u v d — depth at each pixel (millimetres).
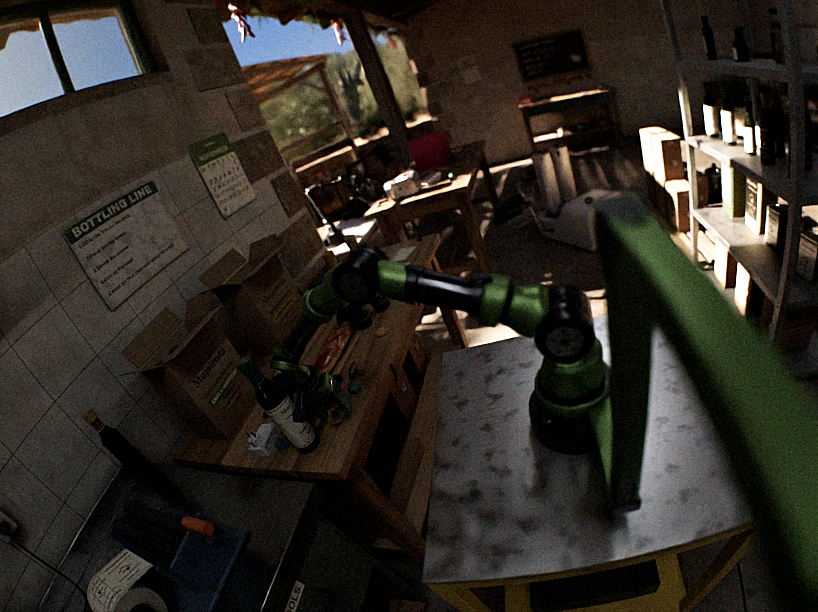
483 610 649
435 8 4487
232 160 1476
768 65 751
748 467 81
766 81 3038
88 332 838
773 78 668
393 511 1027
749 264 1203
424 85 5298
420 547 1136
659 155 2216
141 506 620
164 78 1096
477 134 5668
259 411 1060
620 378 289
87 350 828
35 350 667
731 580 814
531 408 650
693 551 957
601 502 506
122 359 941
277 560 562
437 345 2042
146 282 1058
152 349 936
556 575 464
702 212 1634
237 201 1498
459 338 1961
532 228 3371
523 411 708
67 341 768
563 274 2582
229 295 1185
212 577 524
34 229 673
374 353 1099
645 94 4648
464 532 548
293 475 834
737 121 1222
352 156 6282
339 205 6212
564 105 4609
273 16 2656
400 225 4787
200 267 1292
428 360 1964
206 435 1016
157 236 1103
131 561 478
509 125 5476
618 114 4506
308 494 671
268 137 1722
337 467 787
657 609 771
